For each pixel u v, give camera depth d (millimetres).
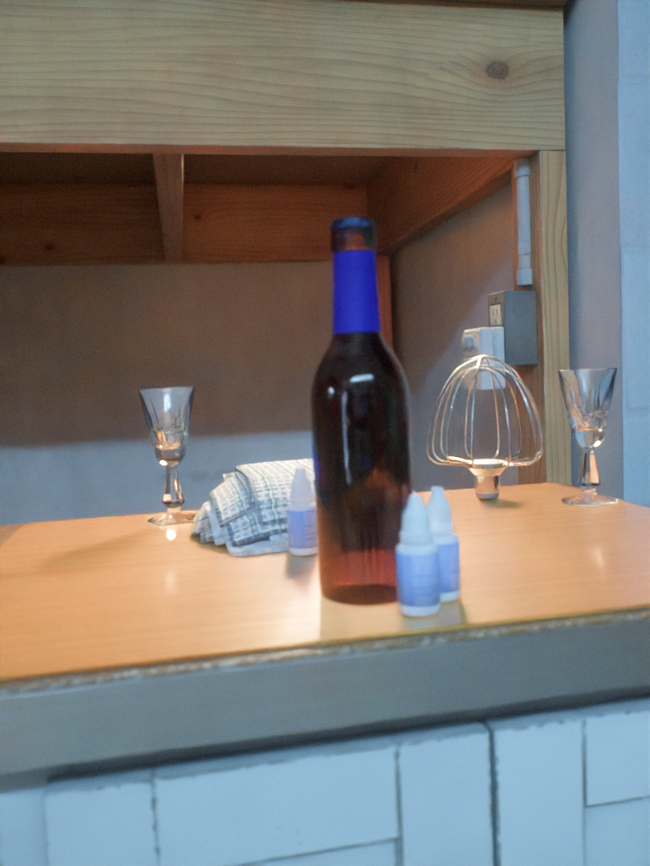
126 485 1832
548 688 399
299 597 458
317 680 374
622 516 652
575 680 402
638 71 895
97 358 1798
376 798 408
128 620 428
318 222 1830
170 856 388
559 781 429
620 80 895
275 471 683
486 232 1296
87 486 1815
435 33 940
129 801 382
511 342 1008
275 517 598
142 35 874
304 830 401
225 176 1718
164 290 1817
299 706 373
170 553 589
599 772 434
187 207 1768
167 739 361
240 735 368
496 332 998
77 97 865
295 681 371
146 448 1835
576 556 525
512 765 422
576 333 1023
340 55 919
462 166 1237
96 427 1809
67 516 1811
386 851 420
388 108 936
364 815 408
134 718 357
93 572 541
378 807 409
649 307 920
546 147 979
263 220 1804
